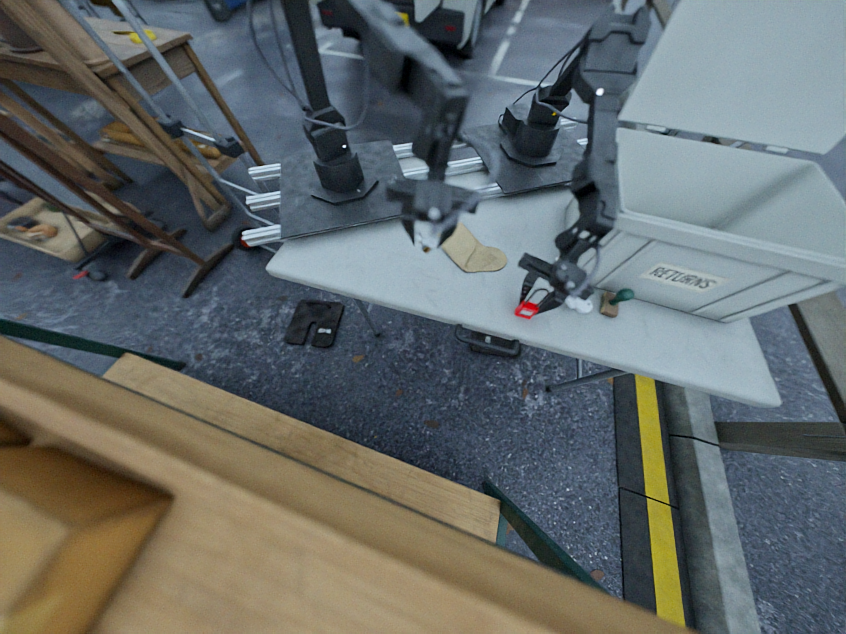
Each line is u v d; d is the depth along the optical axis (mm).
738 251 382
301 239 631
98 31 1235
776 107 443
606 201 372
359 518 243
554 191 737
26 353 374
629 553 879
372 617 252
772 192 522
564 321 528
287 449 814
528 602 206
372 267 591
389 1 2405
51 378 312
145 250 1460
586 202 390
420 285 568
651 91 476
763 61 417
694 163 528
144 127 1200
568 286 343
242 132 1656
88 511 233
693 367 483
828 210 427
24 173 955
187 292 1373
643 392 1120
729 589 780
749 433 924
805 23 383
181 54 1270
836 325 812
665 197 603
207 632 246
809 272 374
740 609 759
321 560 272
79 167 1639
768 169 496
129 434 242
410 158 809
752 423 924
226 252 1524
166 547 276
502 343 1249
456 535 287
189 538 279
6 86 1310
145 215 1527
